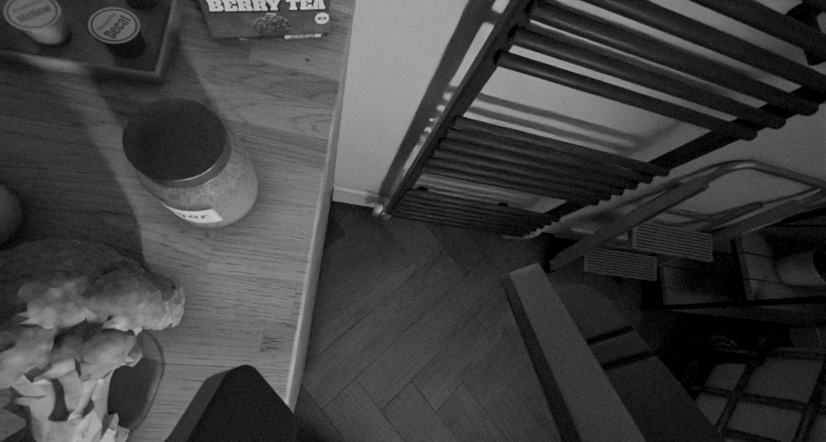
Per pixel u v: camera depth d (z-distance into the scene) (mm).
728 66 583
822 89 473
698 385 1367
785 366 1217
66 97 342
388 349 1236
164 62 368
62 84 345
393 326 1262
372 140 905
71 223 316
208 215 308
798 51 542
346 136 895
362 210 1347
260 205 369
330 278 1245
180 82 379
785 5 473
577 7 502
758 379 1243
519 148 697
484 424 1260
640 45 433
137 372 300
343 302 1235
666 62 451
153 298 243
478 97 711
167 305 263
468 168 796
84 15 363
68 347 203
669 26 401
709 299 1551
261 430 65
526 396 1333
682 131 768
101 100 351
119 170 339
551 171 768
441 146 701
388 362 1224
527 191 883
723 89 636
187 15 402
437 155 739
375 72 663
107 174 335
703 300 1539
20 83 334
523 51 588
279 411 71
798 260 1192
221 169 272
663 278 1514
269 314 343
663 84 493
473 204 1011
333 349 1184
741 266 1232
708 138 661
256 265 352
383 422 1167
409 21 547
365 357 1207
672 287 1508
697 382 1463
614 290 1586
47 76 342
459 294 1368
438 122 680
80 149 334
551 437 1318
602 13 508
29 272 198
